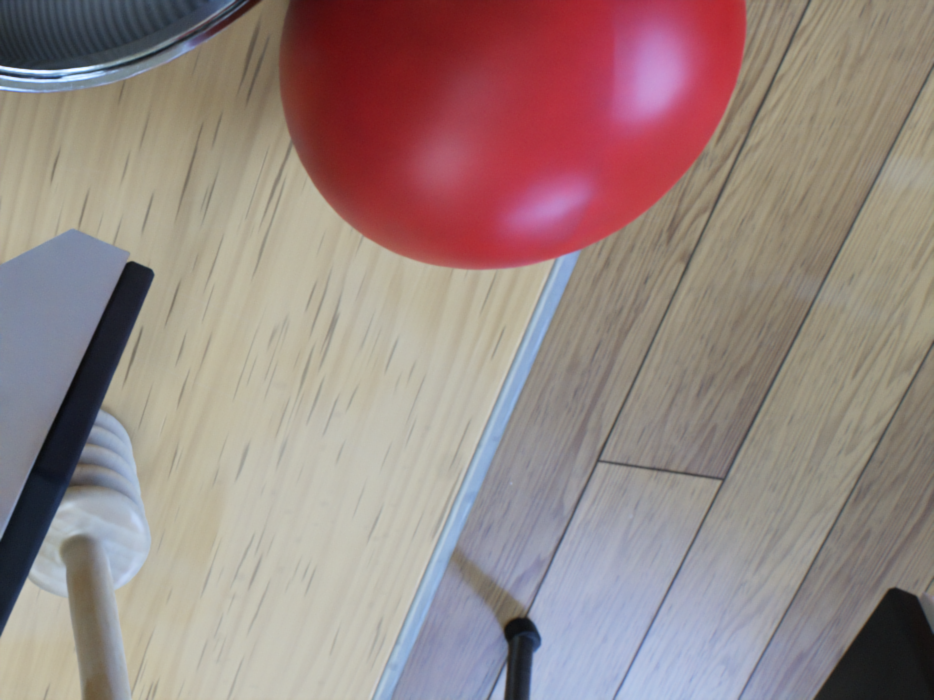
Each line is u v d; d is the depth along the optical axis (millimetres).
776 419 1226
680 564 1283
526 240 250
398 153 242
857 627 1322
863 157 1131
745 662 1332
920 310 1190
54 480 98
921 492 1265
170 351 310
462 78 234
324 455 323
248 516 328
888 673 120
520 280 308
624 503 1253
